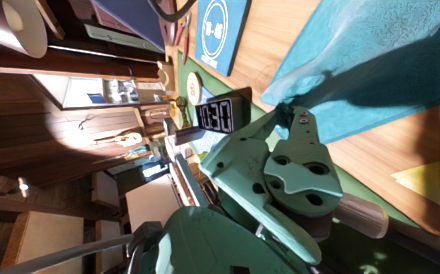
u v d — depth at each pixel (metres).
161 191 2.598
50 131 1.724
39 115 1.538
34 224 1.506
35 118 1.536
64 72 0.923
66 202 2.669
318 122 0.127
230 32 0.174
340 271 0.148
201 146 0.439
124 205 4.744
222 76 0.234
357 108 0.102
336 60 0.067
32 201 2.022
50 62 0.972
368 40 0.061
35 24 0.239
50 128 1.699
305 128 0.060
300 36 0.118
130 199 2.319
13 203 1.599
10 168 1.754
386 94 0.088
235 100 0.186
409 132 0.086
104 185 3.430
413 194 0.093
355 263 0.139
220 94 0.254
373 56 0.067
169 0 0.284
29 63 0.874
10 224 1.658
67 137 1.912
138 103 2.259
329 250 0.161
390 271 0.116
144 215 2.209
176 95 0.514
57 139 1.844
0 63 0.779
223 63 0.206
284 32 0.130
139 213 2.207
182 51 0.342
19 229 1.384
